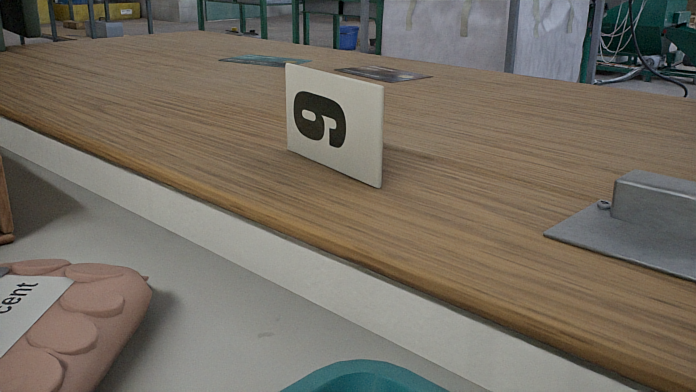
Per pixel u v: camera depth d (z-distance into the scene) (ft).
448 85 1.913
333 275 0.960
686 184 0.882
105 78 1.955
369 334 0.899
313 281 0.996
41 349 0.704
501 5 11.113
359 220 0.922
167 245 1.167
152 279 1.044
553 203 0.996
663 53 20.450
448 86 1.898
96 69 2.106
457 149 1.272
